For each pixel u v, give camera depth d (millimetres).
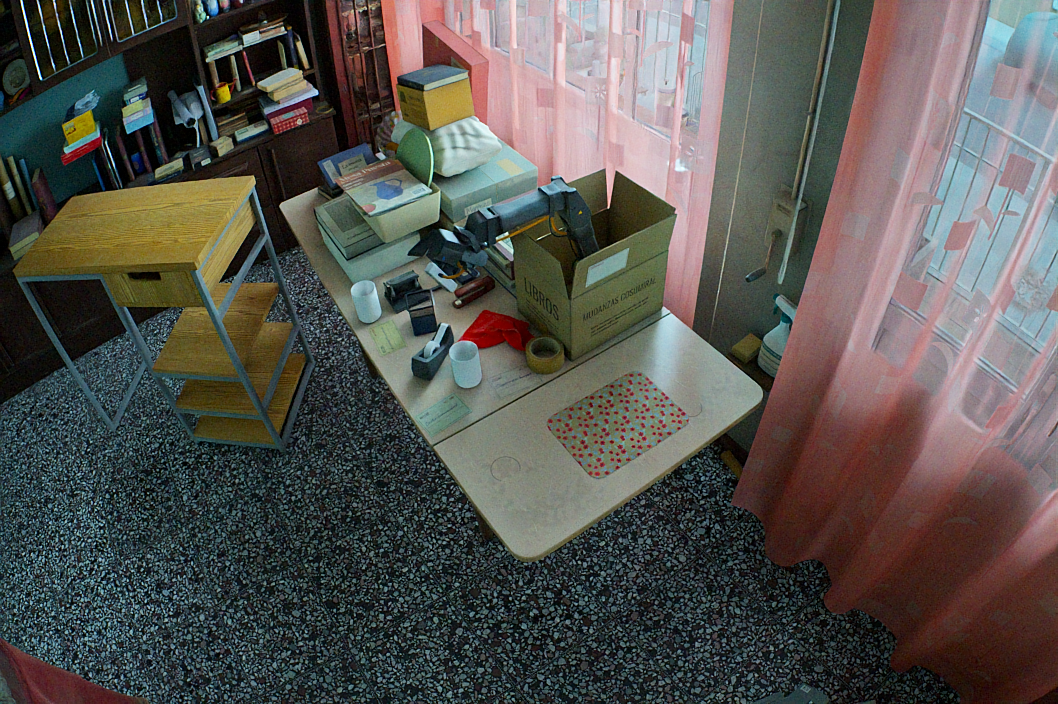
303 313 2953
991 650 1481
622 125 1810
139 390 2518
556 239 1848
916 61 1104
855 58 1340
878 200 1331
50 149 2303
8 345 2227
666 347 1821
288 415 2496
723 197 1918
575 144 2077
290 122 2862
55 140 2304
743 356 1976
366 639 1833
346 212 2029
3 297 2111
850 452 1604
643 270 1757
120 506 2052
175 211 1893
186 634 1721
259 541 2052
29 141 2182
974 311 1258
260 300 2316
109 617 1684
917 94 1134
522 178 2136
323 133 3052
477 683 1761
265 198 3020
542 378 1724
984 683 1518
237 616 1816
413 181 1939
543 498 1456
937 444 1332
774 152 1678
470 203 2058
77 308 2487
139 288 1744
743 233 1916
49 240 1785
